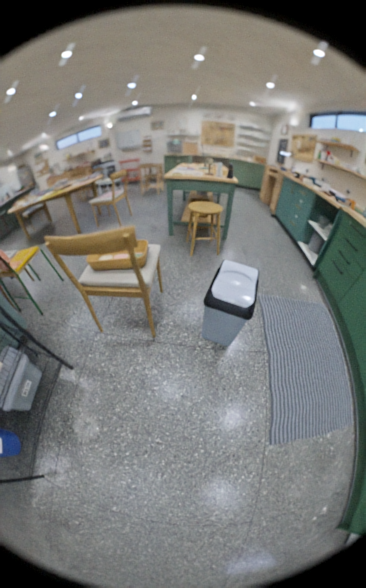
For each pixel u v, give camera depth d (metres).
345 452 0.452
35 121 1.383
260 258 1.746
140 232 2.133
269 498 0.415
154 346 1.123
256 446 0.672
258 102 1.693
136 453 0.680
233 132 3.034
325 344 1.039
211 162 1.343
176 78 1.117
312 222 1.558
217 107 2.491
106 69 0.588
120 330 1.203
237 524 0.319
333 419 0.655
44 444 0.622
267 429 0.731
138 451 0.689
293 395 0.837
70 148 3.587
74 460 0.598
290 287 1.458
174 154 3.542
